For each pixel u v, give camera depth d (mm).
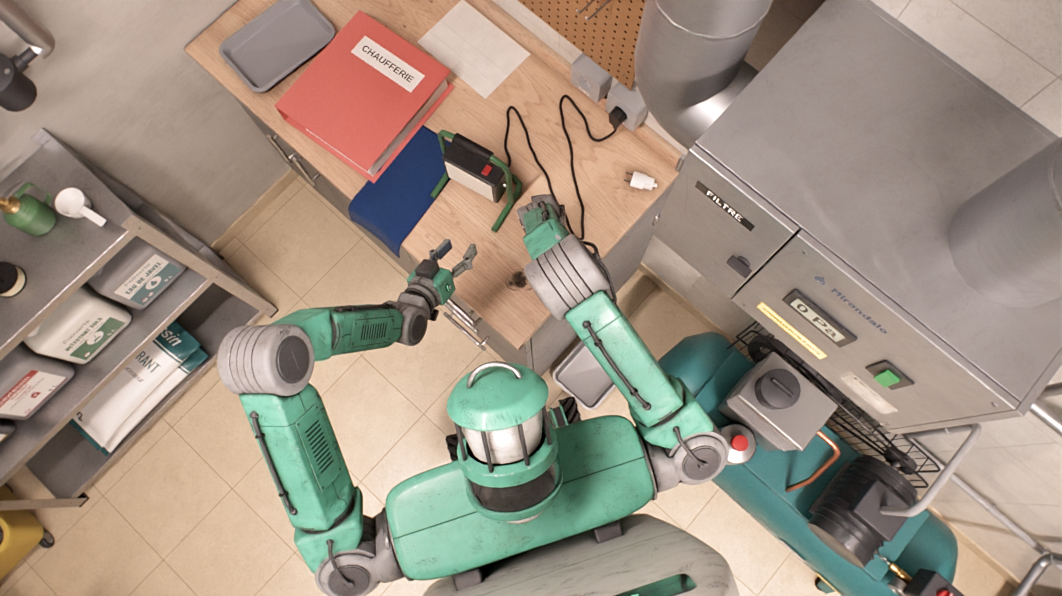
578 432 1191
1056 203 781
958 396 1013
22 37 1511
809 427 1845
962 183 1007
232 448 2605
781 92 1038
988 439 1847
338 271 2758
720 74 1088
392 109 1842
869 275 976
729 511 2559
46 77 1722
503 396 978
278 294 2736
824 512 1946
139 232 1816
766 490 2128
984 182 1007
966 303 967
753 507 2183
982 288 957
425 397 2648
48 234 1783
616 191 1876
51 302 1745
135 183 2189
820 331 1153
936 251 984
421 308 1393
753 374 1881
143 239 1846
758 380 1864
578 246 1114
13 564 2411
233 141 2410
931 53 1053
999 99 1036
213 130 2298
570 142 1901
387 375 2667
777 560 2521
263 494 2568
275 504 2560
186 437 2613
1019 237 850
